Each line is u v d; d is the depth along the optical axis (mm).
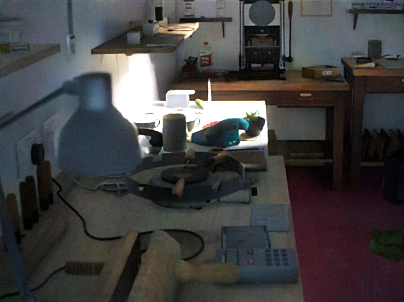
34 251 1373
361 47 4733
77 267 1276
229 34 4787
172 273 1207
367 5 4553
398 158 4115
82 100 887
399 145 4409
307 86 4228
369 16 4665
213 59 4849
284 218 1647
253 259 1333
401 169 4052
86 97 882
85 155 868
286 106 4294
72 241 1534
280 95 4276
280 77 4399
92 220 1664
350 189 4432
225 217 1669
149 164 1911
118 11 2765
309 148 4607
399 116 4853
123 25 2877
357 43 4727
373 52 4543
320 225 3841
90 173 870
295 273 1294
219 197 1661
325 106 4273
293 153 4493
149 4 2943
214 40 4808
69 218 1679
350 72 4278
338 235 3688
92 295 1102
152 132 2606
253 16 4504
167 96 3350
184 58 4864
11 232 1115
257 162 2047
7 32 1315
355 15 4582
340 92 4251
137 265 1271
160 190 1637
